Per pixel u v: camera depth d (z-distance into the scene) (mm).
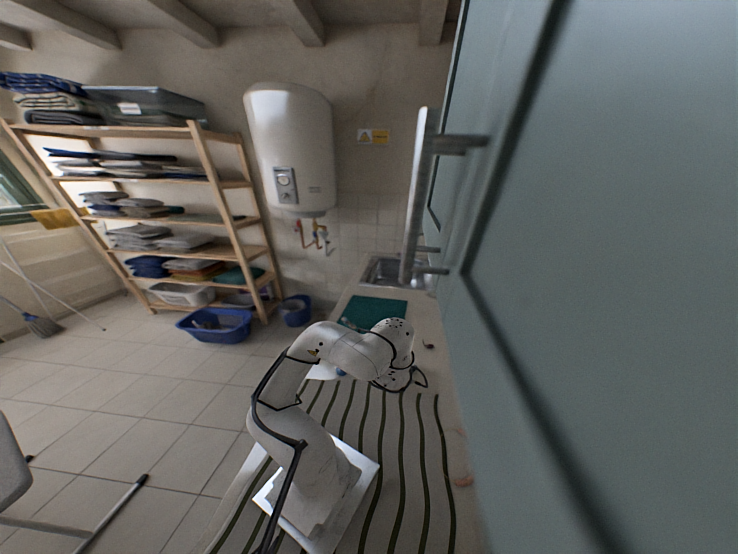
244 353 1872
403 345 417
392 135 1478
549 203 89
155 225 2110
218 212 1956
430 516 455
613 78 67
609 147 65
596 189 67
